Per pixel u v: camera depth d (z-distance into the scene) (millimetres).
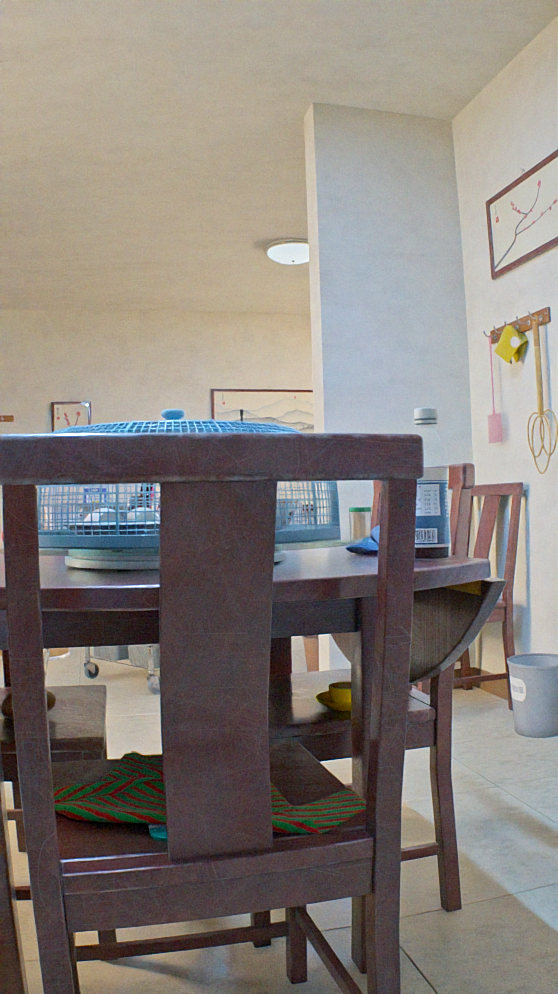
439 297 3441
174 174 4095
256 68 3014
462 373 3460
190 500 779
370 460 814
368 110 3383
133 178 4119
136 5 2520
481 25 2659
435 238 3444
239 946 1355
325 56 2925
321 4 2556
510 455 3141
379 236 3380
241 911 831
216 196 4439
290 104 3339
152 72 3010
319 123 3326
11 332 6785
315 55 2917
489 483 3320
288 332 7380
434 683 1459
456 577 1036
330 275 3323
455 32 2719
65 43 2734
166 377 7107
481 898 1498
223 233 5092
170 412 1200
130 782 1002
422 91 3206
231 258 5642
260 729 853
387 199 3393
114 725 2946
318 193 3318
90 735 1309
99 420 6961
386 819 869
